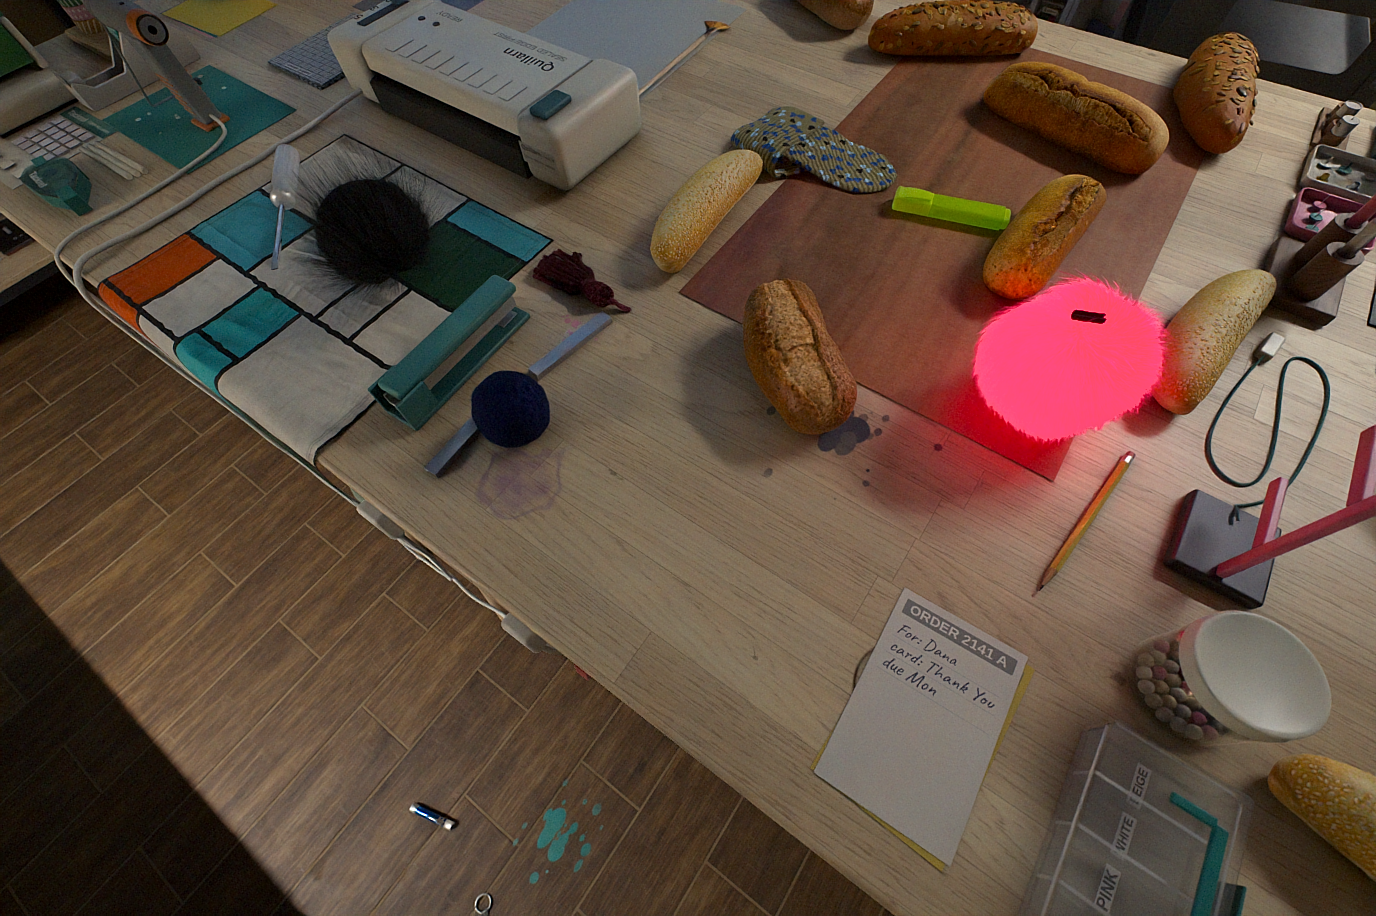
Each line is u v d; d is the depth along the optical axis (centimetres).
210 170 67.1
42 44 81.9
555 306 55.6
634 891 107.5
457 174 65.6
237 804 115.9
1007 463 46.4
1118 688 38.2
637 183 64.1
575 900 107.1
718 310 54.7
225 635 132.1
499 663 127.6
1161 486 45.1
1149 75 71.5
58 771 119.5
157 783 118.0
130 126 71.4
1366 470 32.7
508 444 45.7
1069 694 38.1
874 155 64.4
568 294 56.4
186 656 130.0
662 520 44.7
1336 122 64.2
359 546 141.6
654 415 49.4
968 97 70.0
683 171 64.9
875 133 67.1
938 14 71.1
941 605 41.1
